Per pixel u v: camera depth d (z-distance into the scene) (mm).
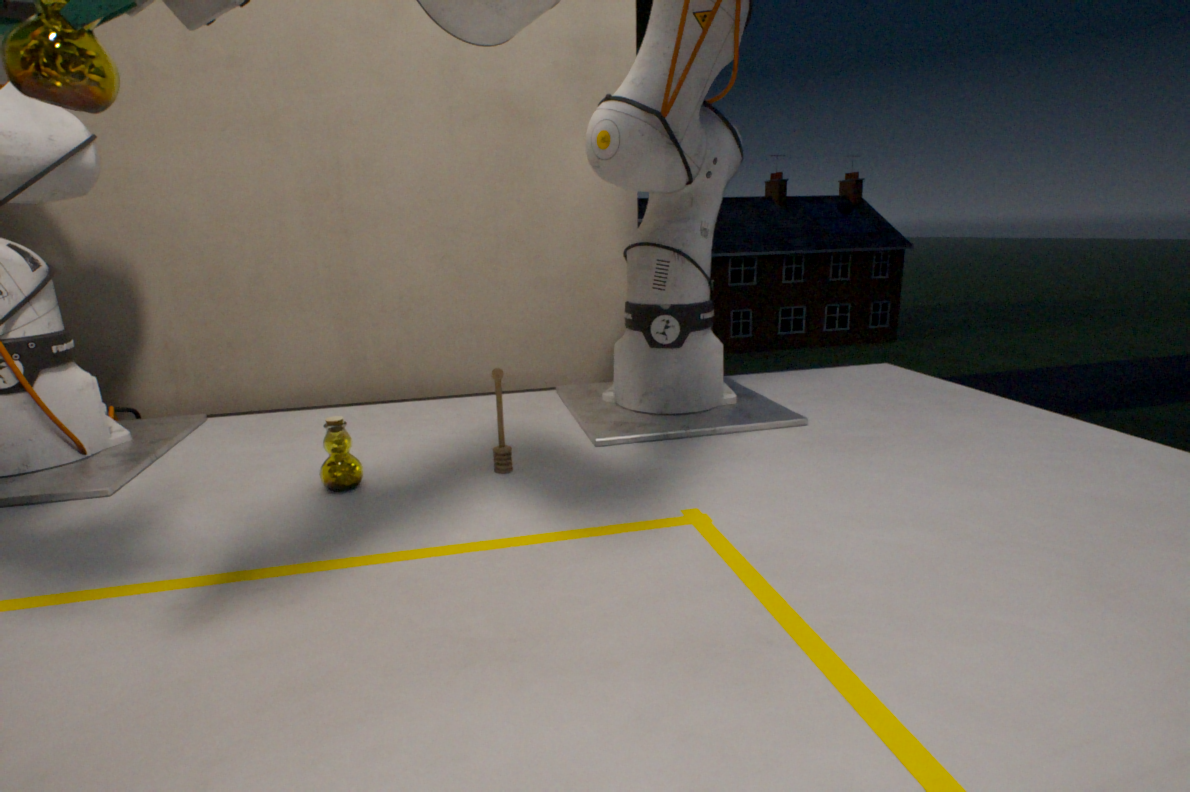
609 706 338
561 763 303
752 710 333
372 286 977
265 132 894
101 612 436
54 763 310
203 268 915
